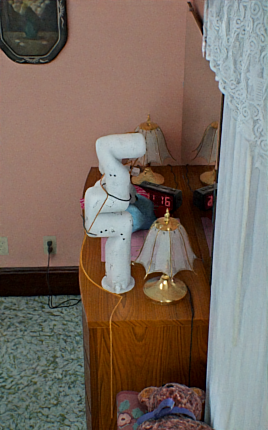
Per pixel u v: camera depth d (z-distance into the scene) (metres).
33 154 3.642
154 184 3.283
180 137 3.635
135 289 2.707
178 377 2.675
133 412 2.433
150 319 2.546
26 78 3.452
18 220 3.821
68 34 3.360
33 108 3.525
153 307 2.609
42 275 3.973
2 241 3.870
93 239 3.027
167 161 3.695
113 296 2.667
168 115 3.575
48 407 3.304
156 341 2.589
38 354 3.613
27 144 3.614
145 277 2.525
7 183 3.713
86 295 2.672
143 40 3.390
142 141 2.460
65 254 3.936
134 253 2.929
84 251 2.943
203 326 2.567
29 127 3.571
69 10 3.308
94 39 3.377
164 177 3.554
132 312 2.582
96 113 3.552
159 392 2.334
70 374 3.486
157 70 3.462
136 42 3.393
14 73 3.437
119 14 3.327
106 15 3.327
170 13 3.336
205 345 2.608
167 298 2.607
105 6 3.307
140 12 3.327
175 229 2.511
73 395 3.363
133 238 3.033
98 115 3.558
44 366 3.536
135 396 2.502
